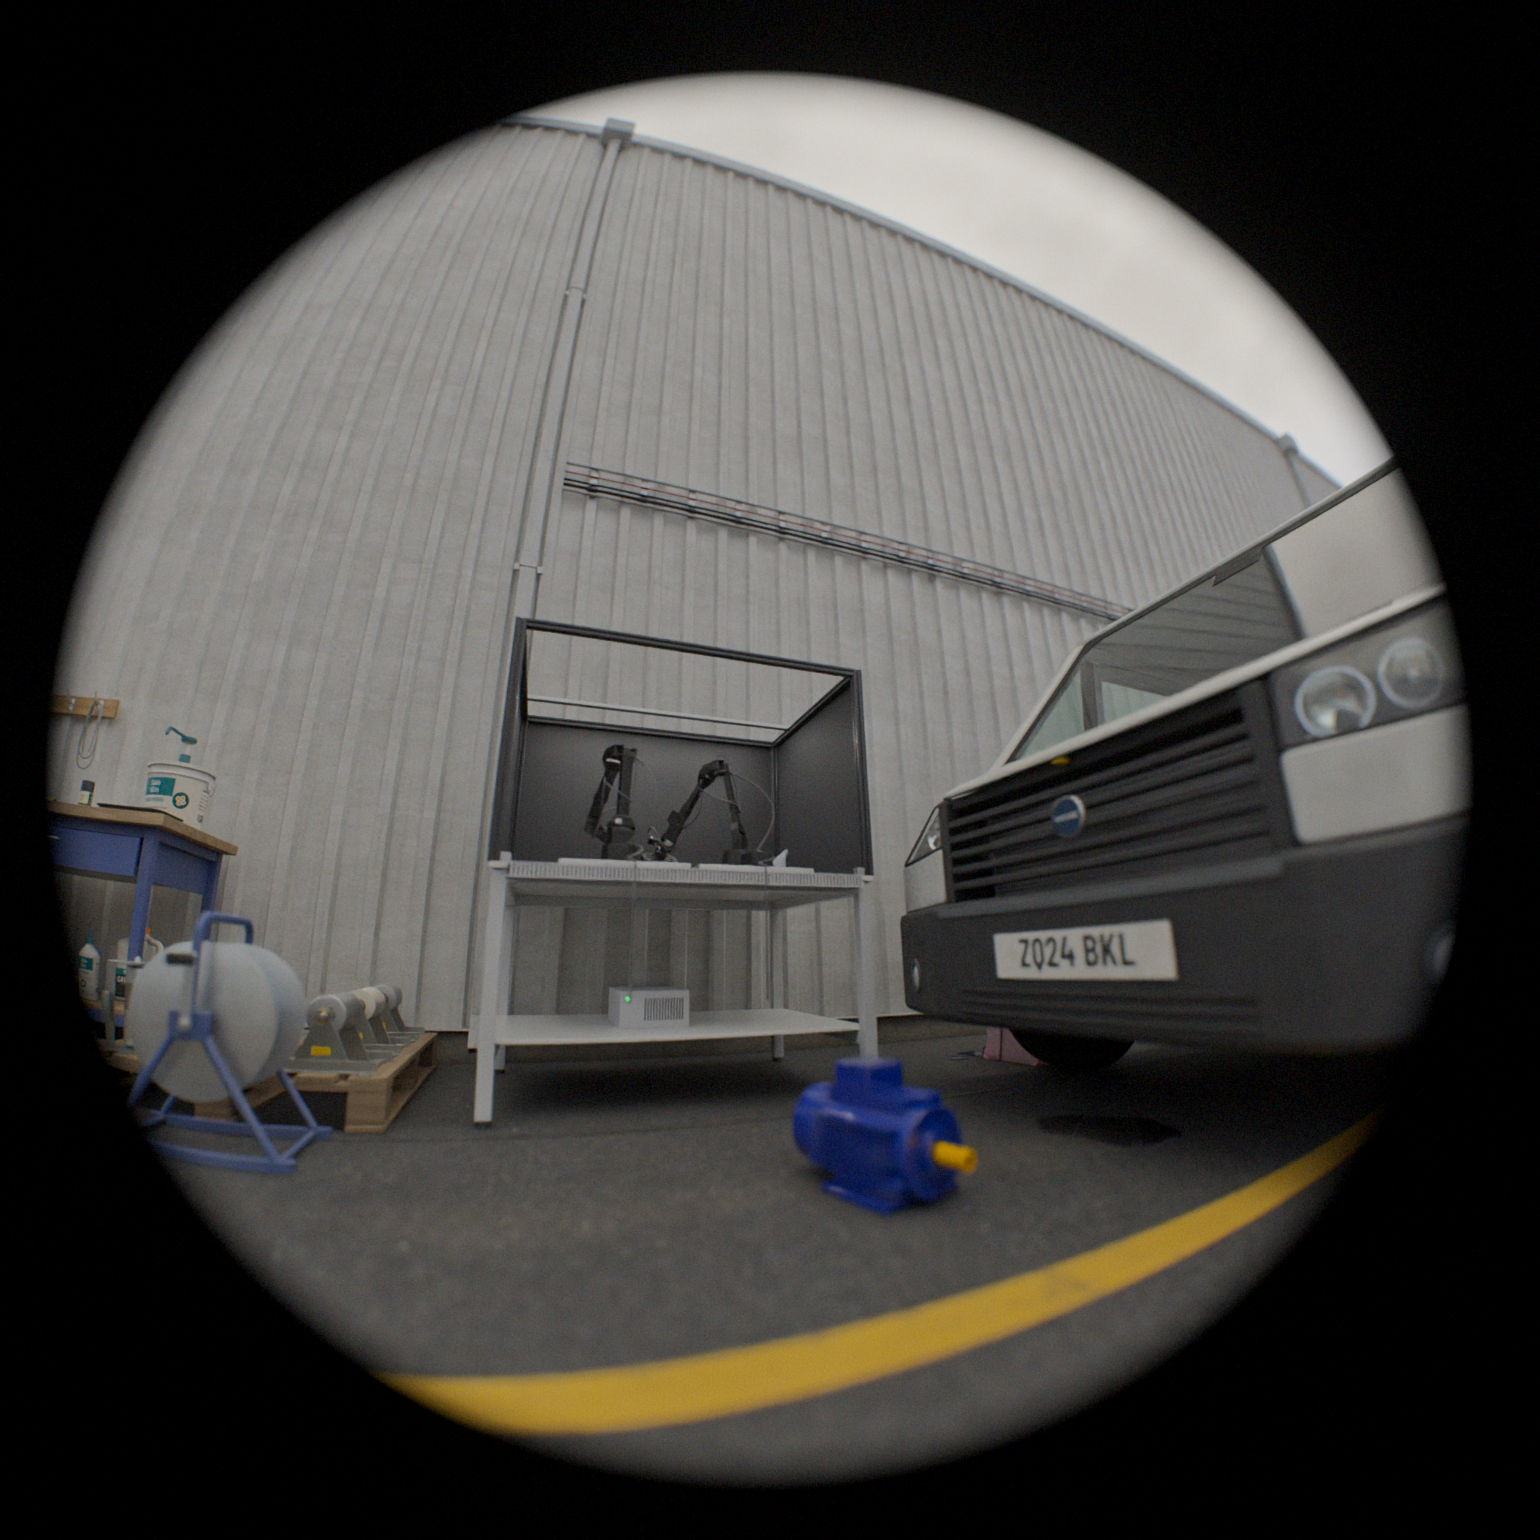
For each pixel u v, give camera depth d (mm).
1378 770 883
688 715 2862
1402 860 810
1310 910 910
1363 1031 806
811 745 2787
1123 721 1369
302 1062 1501
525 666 2280
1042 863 1714
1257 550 2110
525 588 3121
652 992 2103
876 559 4118
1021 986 1520
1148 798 1413
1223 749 1243
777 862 2694
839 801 2472
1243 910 1021
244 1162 1068
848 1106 1231
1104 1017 1277
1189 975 1105
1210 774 1266
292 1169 1118
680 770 3018
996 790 1770
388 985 2359
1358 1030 813
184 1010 1093
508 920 2531
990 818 1776
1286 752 1041
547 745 2833
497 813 1811
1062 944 1407
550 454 3381
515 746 2563
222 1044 1155
